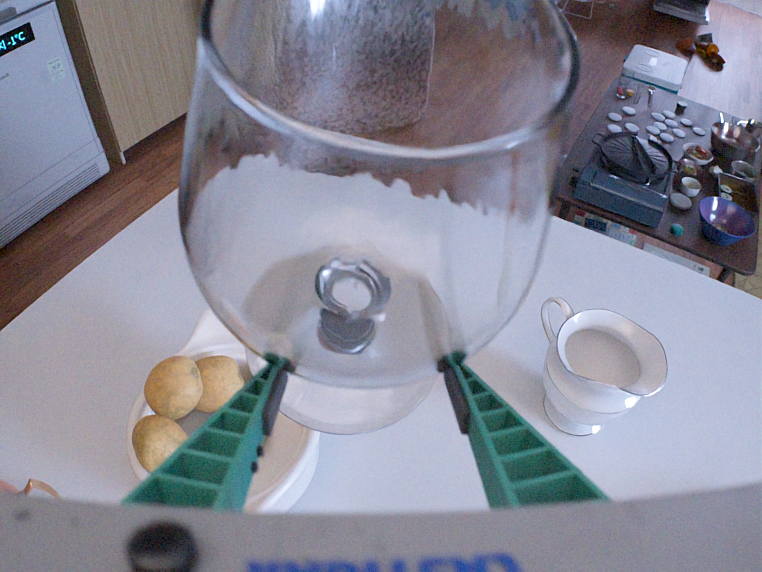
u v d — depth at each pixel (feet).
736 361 1.784
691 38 12.091
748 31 13.148
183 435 1.272
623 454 1.546
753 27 13.496
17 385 1.642
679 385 1.716
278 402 0.455
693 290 2.023
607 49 11.015
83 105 6.404
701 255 4.941
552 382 1.454
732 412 1.639
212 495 0.307
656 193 5.057
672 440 1.575
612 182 5.147
